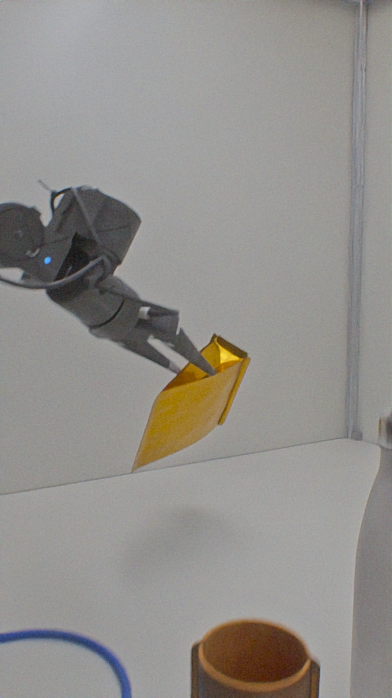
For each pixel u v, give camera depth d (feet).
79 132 3.197
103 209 1.706
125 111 3.312
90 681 1.666
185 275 3.601
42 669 1.718
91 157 3.243
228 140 3.657
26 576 2.278
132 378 3.495
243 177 3.736
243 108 3.687
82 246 1.693
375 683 1.431
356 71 4.075
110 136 3.284
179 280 3.585
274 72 3.774
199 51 3.500
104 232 1.697
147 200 3.431
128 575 2.288
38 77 3.062
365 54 4.048
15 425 3.182
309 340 4.132
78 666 1.733
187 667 1.729
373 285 4.127
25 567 2.352
